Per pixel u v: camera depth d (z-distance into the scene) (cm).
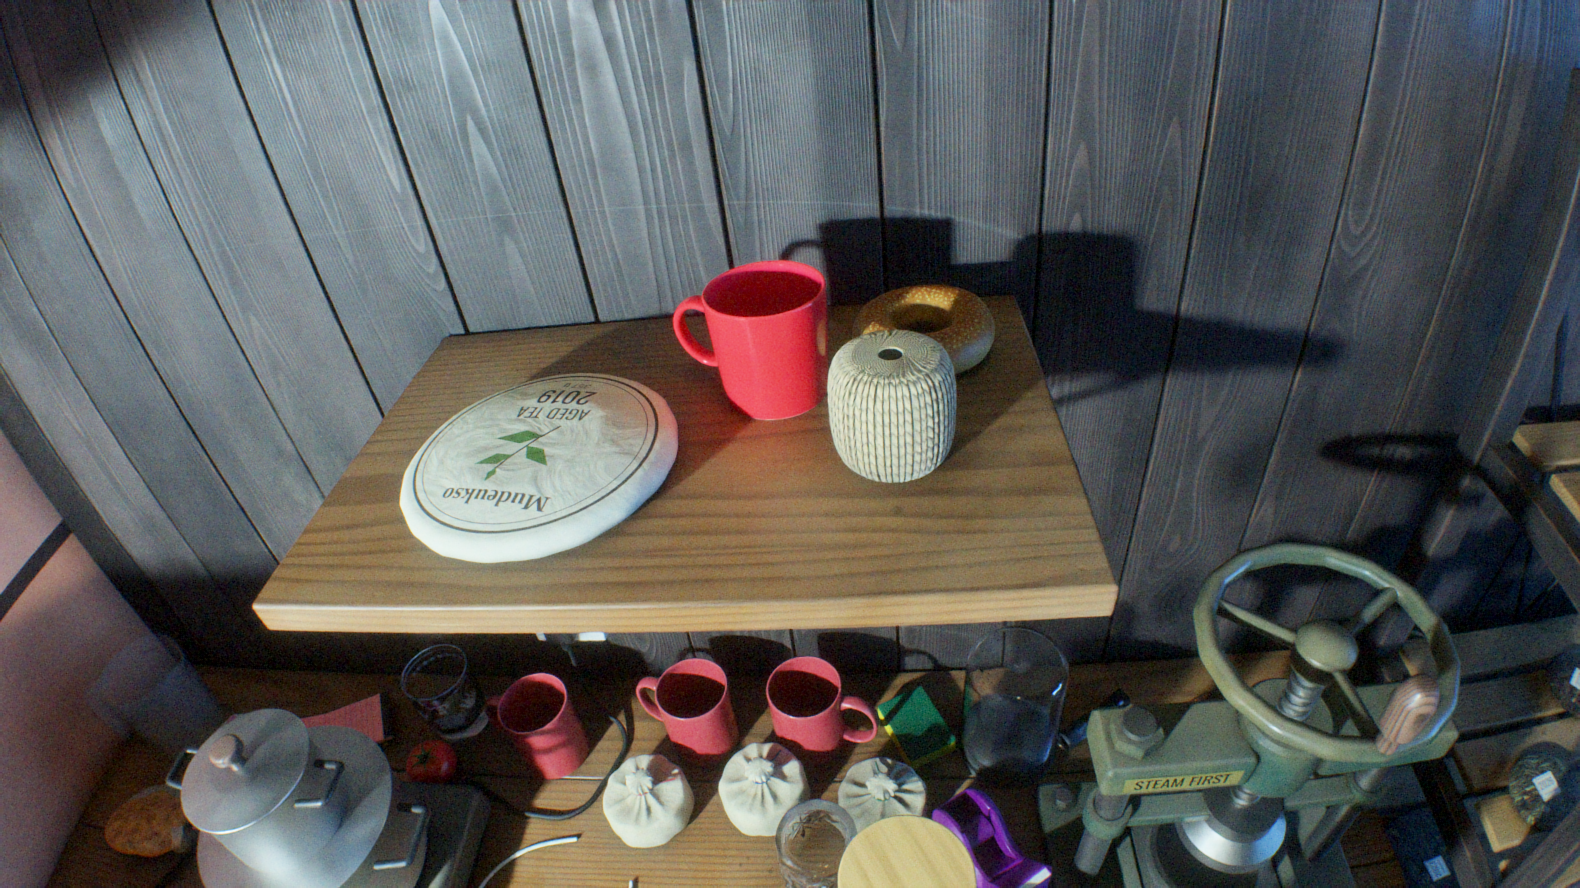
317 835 63.9
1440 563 73.6
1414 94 51.6
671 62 54.8
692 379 58.9
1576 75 45.5
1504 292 60.5
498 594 43.4
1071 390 70.0
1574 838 46.6
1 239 65.1
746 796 79.4
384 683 101.3
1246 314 64.2
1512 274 59.4
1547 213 52.8
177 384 75.2
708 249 63.6
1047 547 41.8
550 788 87.1
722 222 62.3
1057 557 41.1
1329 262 60.7
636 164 59.6
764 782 79.4
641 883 77.4
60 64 54.6
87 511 88.4
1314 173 56.3
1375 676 83.5
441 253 65.1
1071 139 56.6
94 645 93.1
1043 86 54.4
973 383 54.6
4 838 71.9
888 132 57.2
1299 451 72.5
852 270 64.2
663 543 45.3
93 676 92.2
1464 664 79.0
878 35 53.0
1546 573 81.7
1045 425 50.0
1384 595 50.5
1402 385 67.2
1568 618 80.0
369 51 55.2
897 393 43.1
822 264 64.0
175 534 89.6
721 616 41.9
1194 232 60.3
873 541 43.6
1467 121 52.1
